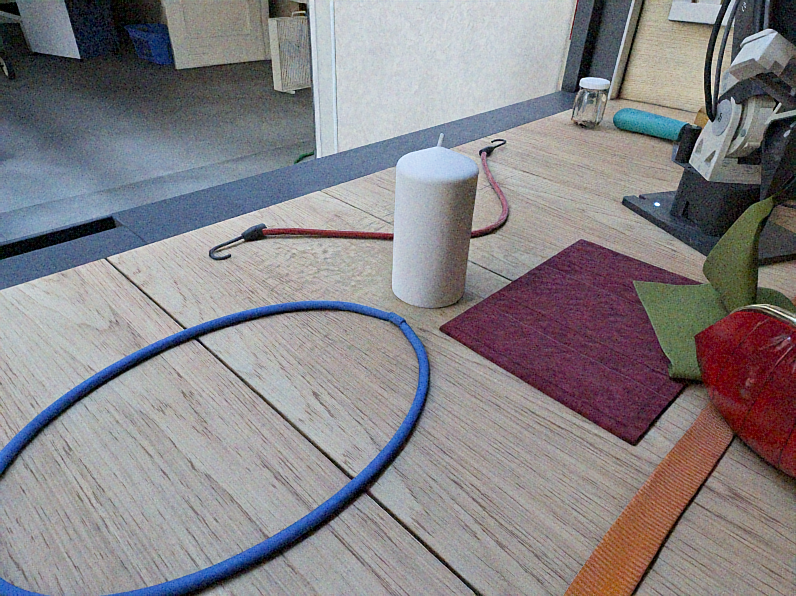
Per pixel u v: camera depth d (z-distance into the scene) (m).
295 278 0.537
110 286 0.513
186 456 0.352
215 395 0.399
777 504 0.340
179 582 0.278
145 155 3.186
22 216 2.474
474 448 0.366
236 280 0.530
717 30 0.566
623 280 0.548
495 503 0.331
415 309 0.500
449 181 0.434
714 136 0.604
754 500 0.342
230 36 5.239
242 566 0.288
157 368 0.421
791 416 0.331
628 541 0.310
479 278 0.550
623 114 0.980
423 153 0.453
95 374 0.402
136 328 0.461
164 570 0.291
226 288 0.517
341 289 0.523
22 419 0.374
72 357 0.428
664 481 0.346
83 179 2.853
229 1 5.105
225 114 3.949
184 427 0.372
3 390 0.396
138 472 0.341
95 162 3.059
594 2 1.140
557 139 0.947
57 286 0.510
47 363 0.422
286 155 3.287
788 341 0.337
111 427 0.370
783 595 0.293
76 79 4.587
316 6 2.143
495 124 1.011
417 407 0.385
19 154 3.107
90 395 0.395
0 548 0.299
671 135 0.934
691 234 0.629
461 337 0.459
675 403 0.410
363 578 0.290
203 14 4.996
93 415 0.379
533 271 0.556
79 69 4.888
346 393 0.405
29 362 0.422
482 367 0.435
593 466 0.357
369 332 0.468
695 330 0.459
